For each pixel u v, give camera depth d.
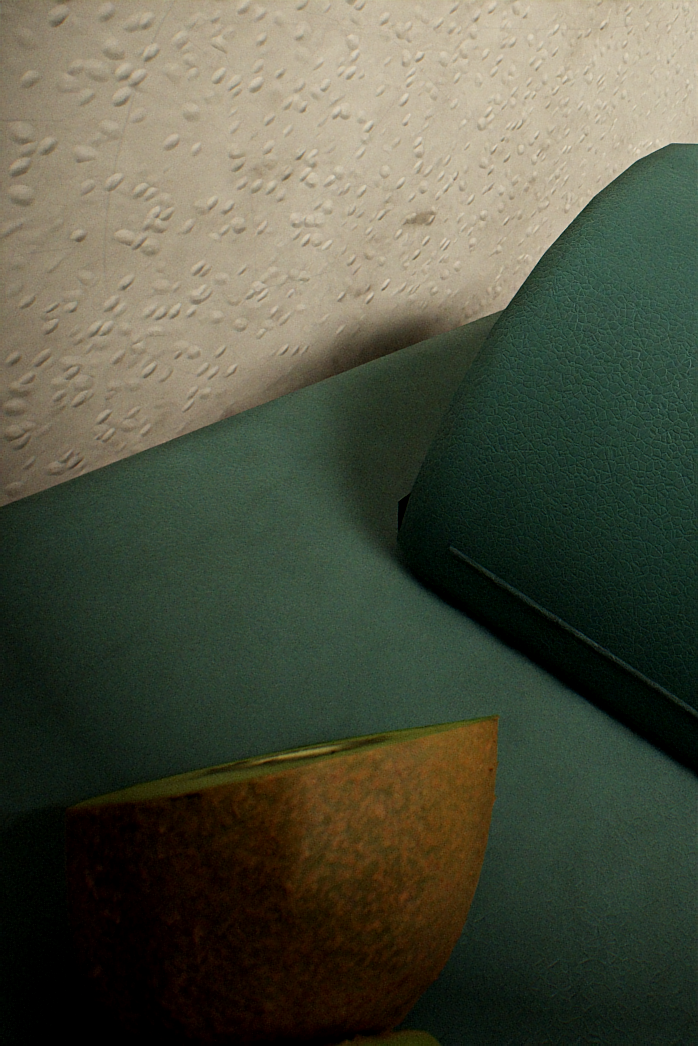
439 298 0.384
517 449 0.188
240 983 0.095
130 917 0.099
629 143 0.474
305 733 0.162
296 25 0.251
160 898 0.097
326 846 0.098
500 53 0.339
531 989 0.139
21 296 0.219
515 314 0.197
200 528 0.194
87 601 0.169
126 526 0.187
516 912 0.148
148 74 0.220
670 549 0.178
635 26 0.420
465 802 0.111
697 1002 0.145
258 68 0.247
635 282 0.198
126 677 0.159
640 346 0.190
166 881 0.097
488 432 0.190
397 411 0.253
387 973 0.101
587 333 0.192
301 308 0.310
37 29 0.193
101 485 0.196
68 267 0.226
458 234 0.373
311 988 0.096
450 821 0.108
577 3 0.368
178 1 0.217
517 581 0.189
